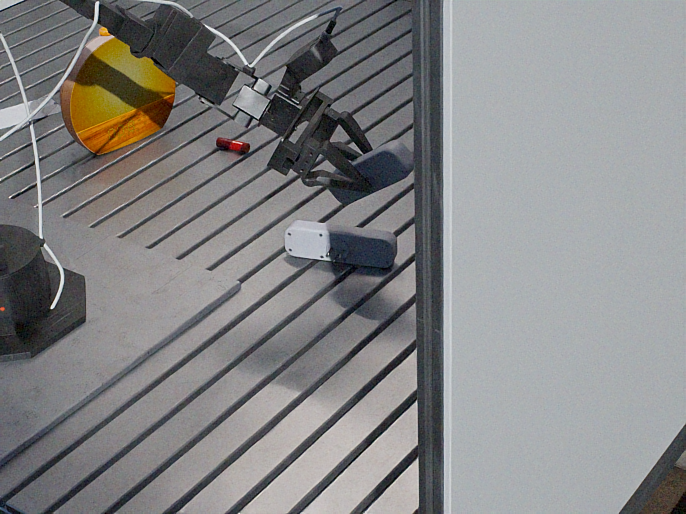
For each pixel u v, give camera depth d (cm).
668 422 127.7
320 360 144.7
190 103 202.4
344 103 200.1
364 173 151.4
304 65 145.1
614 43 90.8
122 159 188.5
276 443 133.0
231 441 133.6
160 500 126.5
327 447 132.2
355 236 158.9
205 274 158.8
